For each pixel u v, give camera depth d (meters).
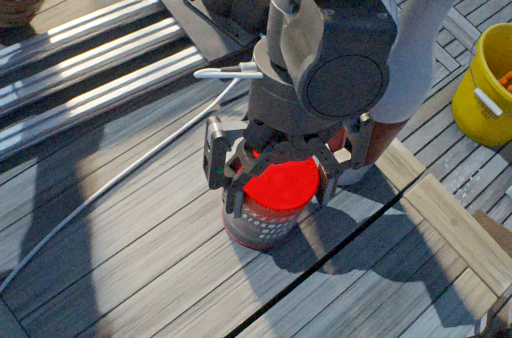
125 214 0.644
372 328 0.639
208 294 0.623
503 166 1.826
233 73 0.474
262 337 0.613
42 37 0.698
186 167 0.683
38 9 0.675
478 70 1.685
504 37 1.774
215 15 0.747
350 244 0.679
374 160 0.669
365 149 0.567
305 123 0.488
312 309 0.637
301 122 0.487
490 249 0.711
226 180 0.552
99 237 0.627
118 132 0.685
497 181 1.795
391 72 0.546
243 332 0.612
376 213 0.717
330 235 0.679
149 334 0.592
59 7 0.748
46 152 0.657
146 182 0.664
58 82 0.679
